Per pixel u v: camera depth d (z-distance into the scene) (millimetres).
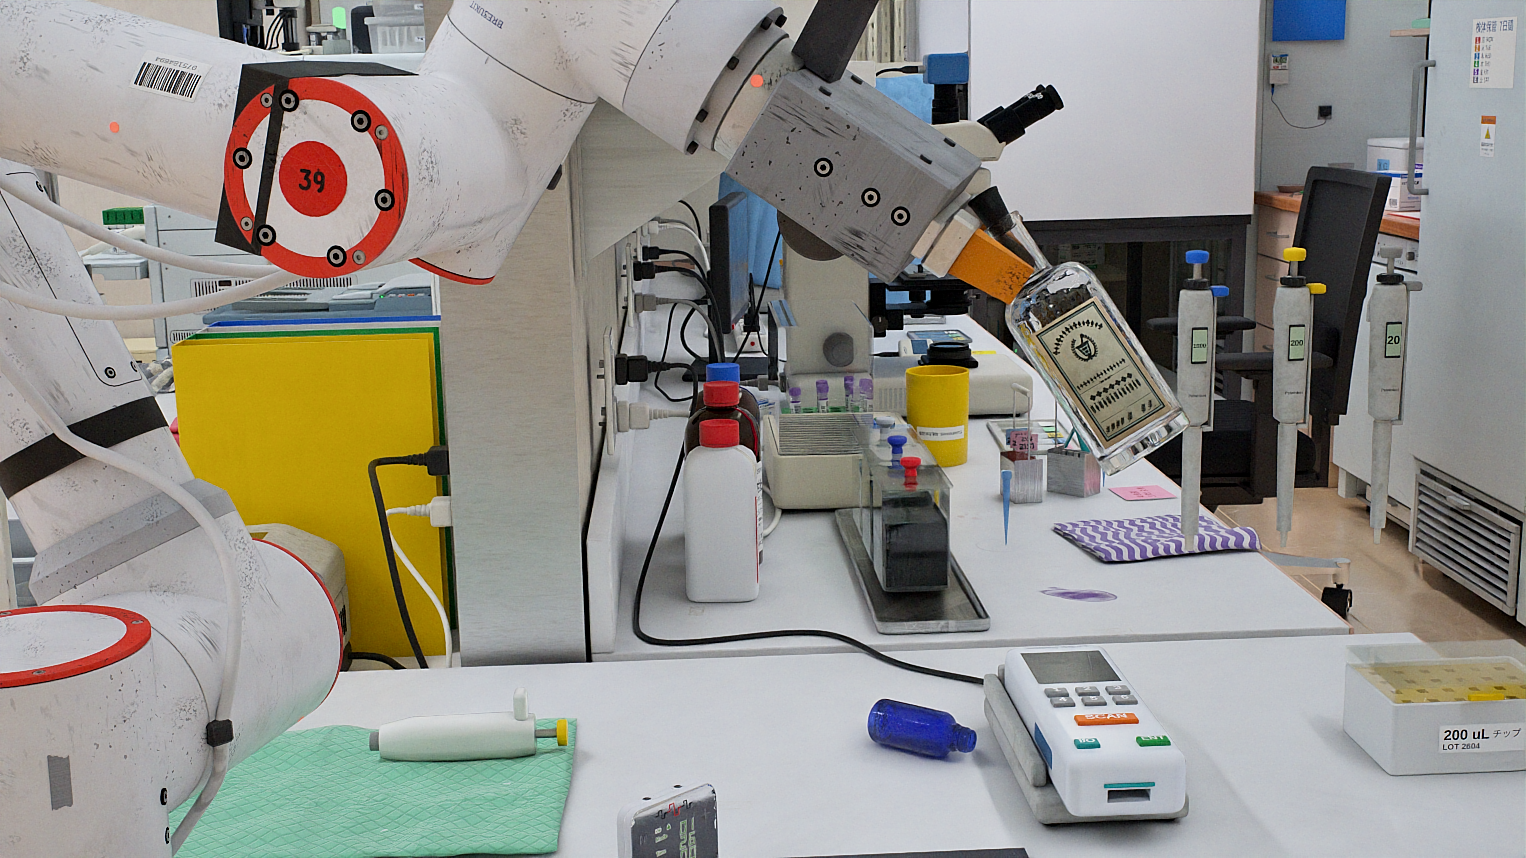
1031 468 1977
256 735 941
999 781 1213
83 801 803
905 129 787
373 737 1259
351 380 1635
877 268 755
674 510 1987
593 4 766
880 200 747
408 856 1108
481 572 1477
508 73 782
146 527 921
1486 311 3914
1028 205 5284
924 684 1408
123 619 863
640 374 1744
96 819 808
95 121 725
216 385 1629
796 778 1226
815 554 1793
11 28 734
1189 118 5275
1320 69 5568
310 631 985
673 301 2645
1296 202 5188
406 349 1632
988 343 3141
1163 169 5298
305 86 690
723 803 1187
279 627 960
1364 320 4780
